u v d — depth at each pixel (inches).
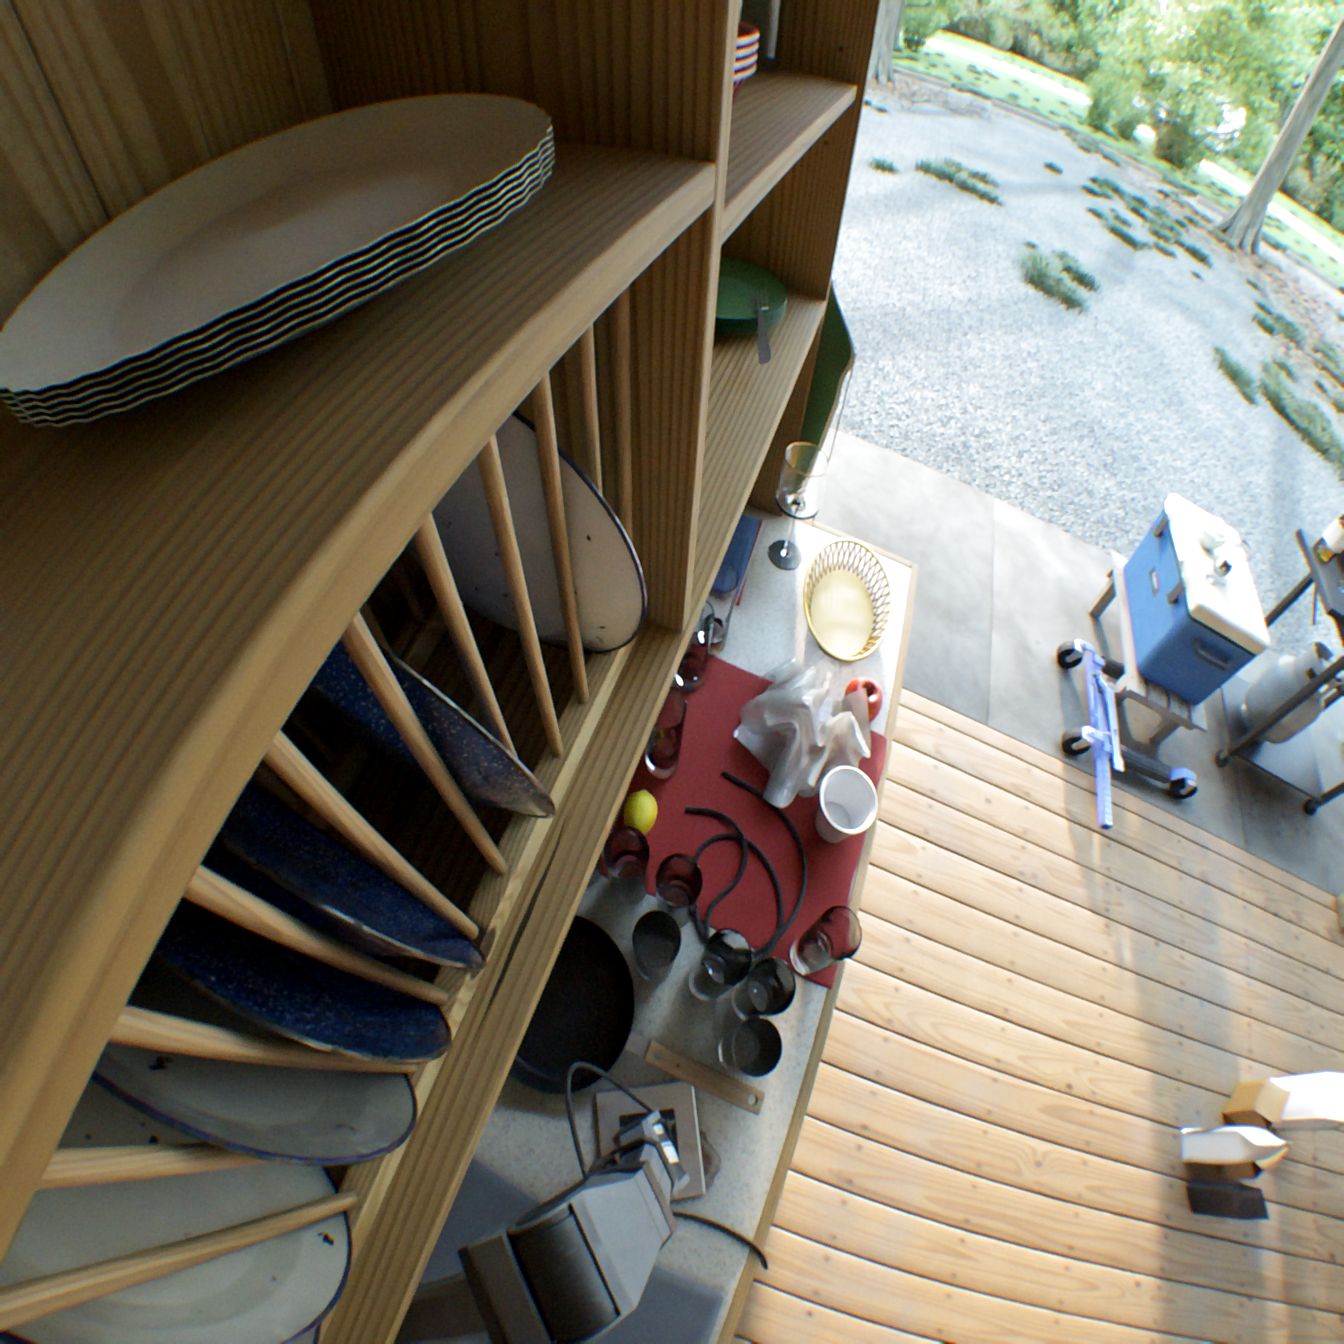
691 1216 24.51
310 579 4.03
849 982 63.16
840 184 28.10
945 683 83.82
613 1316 11.12
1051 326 152.49
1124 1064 55.86
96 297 5.93
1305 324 227.85
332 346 5.67
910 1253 47.84
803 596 41.93
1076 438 120.61
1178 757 77.79
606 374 13.81
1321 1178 43.79
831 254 31.38
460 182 7.02
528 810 13.27
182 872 3.36
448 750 10.34
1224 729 80.58
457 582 16.82
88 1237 5.63
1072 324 155.81
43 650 3.58
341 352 5.58
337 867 14.50
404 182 7.41
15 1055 2.14
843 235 171.32
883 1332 43.79
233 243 6.72
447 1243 23.12
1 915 2.51
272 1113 8.17
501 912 14.81
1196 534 66.04
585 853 16.53
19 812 2.87
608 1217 12.86
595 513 12.43
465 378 5.22
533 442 11.38
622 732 18.47
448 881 15.93
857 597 44.38
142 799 3.03
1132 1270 43.44
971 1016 60.55
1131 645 75.56
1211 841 70.28
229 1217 8.43
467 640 9.83
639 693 19.18
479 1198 24.43
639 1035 29.36
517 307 5.94
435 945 12.36
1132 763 72.55
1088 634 89.83
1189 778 69.71
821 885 33.63
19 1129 2.12
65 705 3.33
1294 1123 45.50
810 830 35.34
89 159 6.24
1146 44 470.79
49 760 3.10
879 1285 46.38
